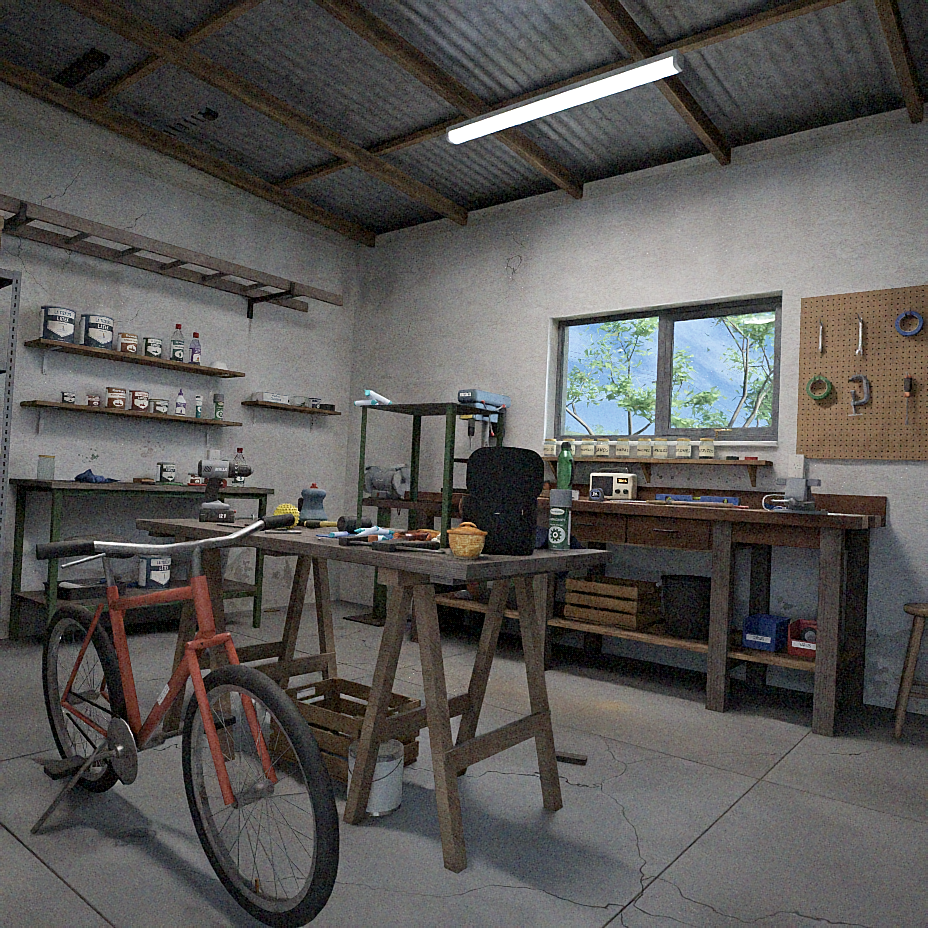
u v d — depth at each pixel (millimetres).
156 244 3952
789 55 3161
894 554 3308
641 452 3994
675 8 2934
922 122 3313
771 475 3670
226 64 3592
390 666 1909
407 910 1565
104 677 2062
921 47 3039
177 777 2191
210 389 4710
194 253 4132
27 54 3584
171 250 4021
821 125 3684
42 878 1600
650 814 2098
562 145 4124
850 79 3308
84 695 2056
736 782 2360
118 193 4215
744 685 3598
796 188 3657
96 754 1845
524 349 4658
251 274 4433
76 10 2997
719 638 3144
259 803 2048
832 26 2960
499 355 4779
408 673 3546
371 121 4014
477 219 4953
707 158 3958
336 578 5600
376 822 1972
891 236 3377
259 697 1427
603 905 1618
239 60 3524
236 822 1926
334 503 5569
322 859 1319
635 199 4219
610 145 4084
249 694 1465
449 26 3185
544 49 3275
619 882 1719
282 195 4891
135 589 4092
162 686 3115
